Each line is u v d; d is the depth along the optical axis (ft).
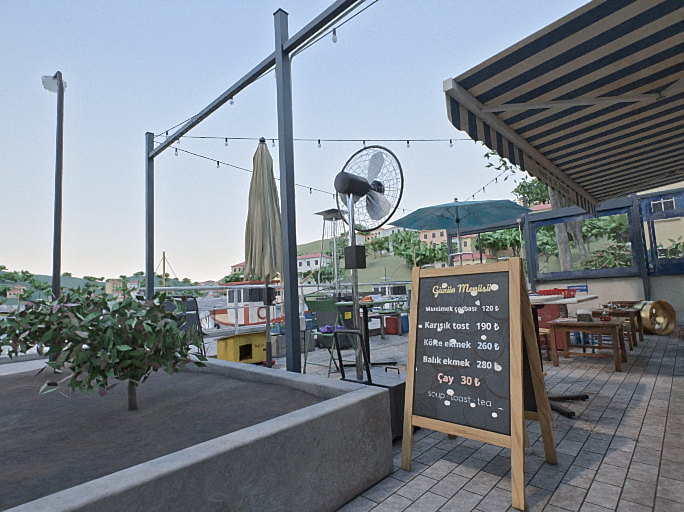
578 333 16.956
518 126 11.167
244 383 7.347
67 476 3.919
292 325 7.601
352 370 13.081
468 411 5.197
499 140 10.975
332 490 4.640
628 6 6.849
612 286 23.377
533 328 5.389
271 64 8.618
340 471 4.771
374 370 8.055
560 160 14.472
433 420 5.497
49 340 9.203
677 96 10.395
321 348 18.821
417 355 5.977
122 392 7.258
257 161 12.284
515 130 11.414
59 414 6.132
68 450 4.793
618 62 8.530
